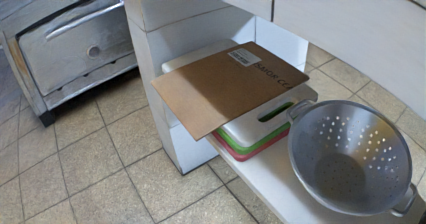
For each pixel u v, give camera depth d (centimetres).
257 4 16.2
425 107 8.9
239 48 63.8
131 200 88.8
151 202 88.5
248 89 51.8
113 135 112.7
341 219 35.7
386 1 8.4
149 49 57.6
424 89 8.6
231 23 67.4
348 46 11.7
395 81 10.0
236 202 88.1
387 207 26.6
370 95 127.1
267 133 45.0
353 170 40.0
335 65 148.1
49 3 84.0
